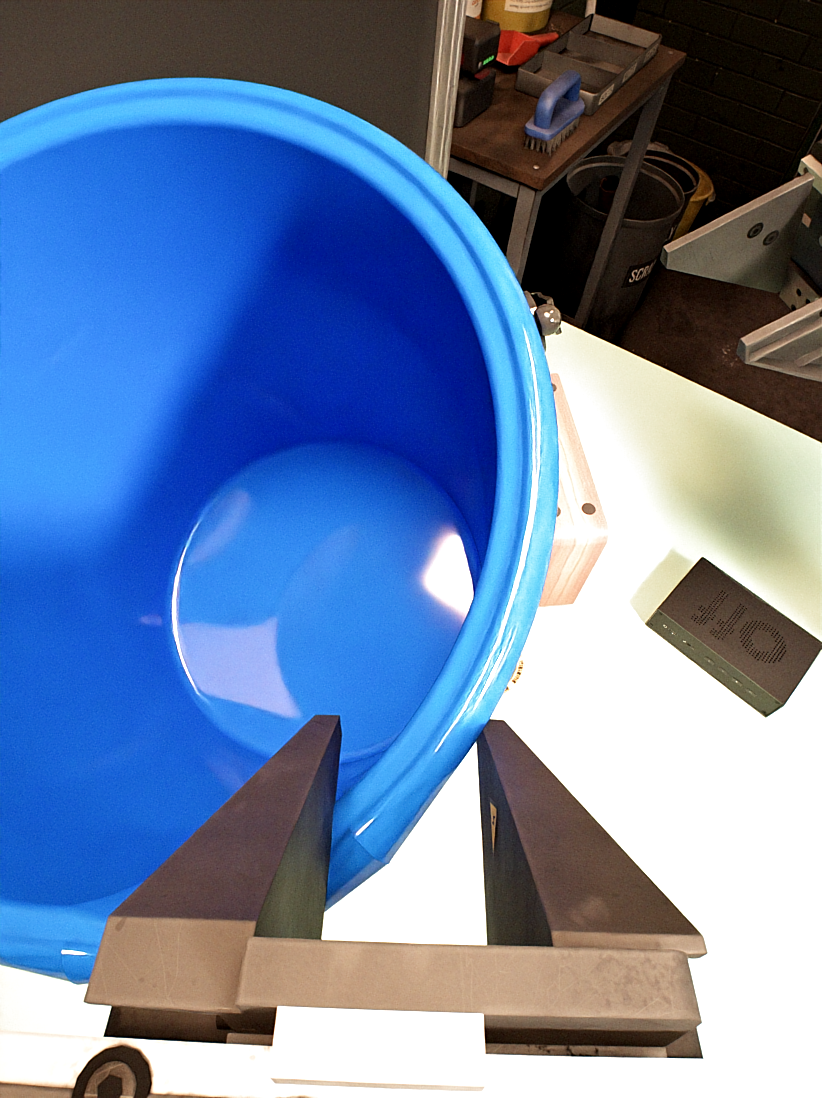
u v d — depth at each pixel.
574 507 0.503
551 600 0.571
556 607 0.590
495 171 1.058
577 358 0.759
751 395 2.072
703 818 0.503
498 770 0.139
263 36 0.459
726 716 0.546
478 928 0.456
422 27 0.600
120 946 0.082
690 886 0.477
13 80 0.340
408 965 0.076
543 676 0.556
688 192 1.885
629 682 0.557
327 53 0.519
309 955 0.077
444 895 0.466
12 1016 0.414
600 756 0.523
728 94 2.144
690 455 0.692
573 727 0.534
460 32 0.620
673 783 0.515
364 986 0.075
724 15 2.006
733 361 2.150
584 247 1.758
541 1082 0.072
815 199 0.327
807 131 2.146
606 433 0.702
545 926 0.086
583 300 1.786
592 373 0.748
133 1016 0.093
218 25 0.425
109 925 0.084
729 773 0.521
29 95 0.351
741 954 0.456
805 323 0.285
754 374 2.123
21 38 0.333
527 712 0.539
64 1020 0.415
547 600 0.570
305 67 0.507
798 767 0.527
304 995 0.074
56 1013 0.417
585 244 1.750
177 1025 0.092
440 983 0.075
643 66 1.254
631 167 1.481
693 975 0.448
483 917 0.460
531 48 1.196
